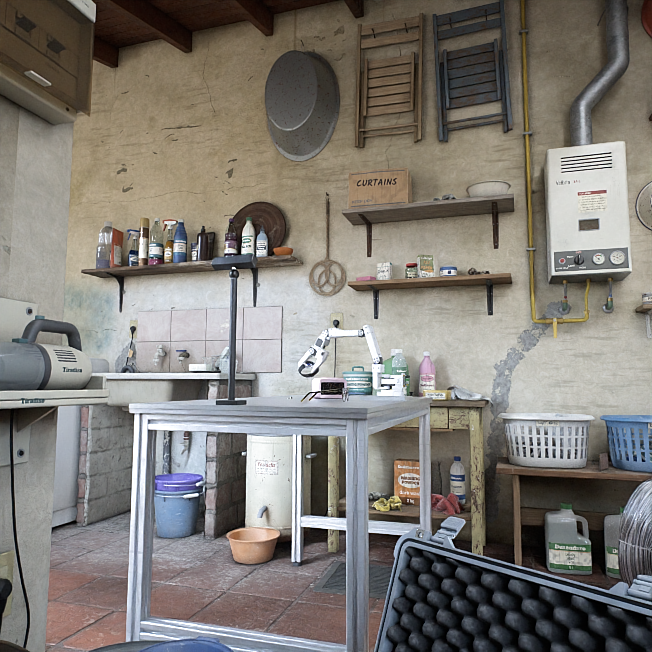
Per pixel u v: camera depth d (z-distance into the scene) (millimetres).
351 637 1269
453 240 3172
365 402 1689
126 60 4035
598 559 2679
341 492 3227
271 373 3438
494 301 3068
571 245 2749
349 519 1297
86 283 3946
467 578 956
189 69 3855
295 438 2613
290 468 2848
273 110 3374
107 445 3432
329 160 3460
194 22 3732
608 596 790
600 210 2724
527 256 3038
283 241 3502
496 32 3214
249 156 3639
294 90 3343
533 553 2765
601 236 2711
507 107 3104
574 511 2624
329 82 3439
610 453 2632
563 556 2476
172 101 3873
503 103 3135
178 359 3530
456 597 957
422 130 3293
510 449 2671
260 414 1380
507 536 2929
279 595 2201
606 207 2716
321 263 3408
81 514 3252
